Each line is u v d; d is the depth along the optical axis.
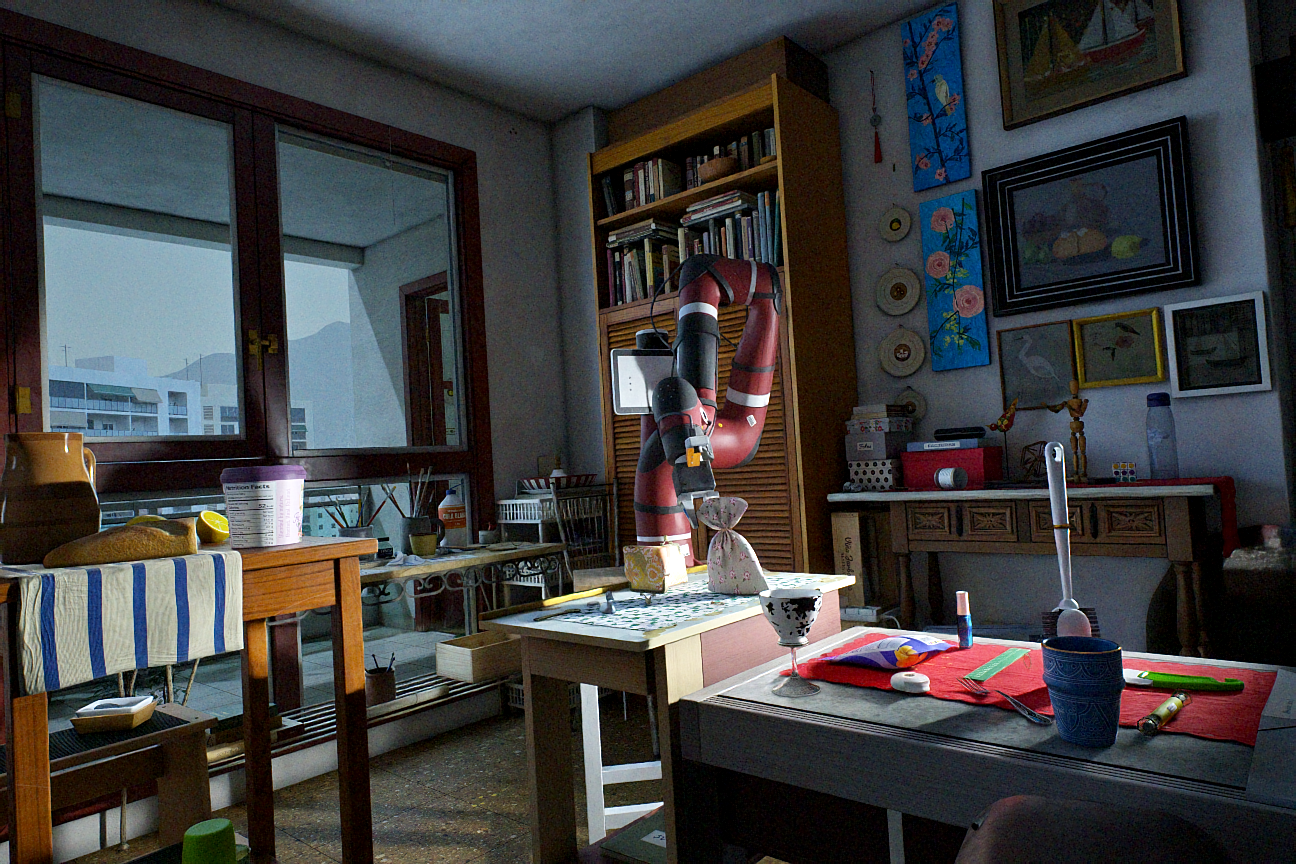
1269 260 2.238
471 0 2.596
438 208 4.593
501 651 2.750
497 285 3.286
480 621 1.353
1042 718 0.967
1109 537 2.161
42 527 1.077
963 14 2.728
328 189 4.191
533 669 1.373
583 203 3.439
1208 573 2.298
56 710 3.596
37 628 0.878
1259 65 2.327
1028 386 2.601
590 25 2.785
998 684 1.121
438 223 4.738
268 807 1.380
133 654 0.944
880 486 2.698
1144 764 0.822
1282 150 2.378
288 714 2.542
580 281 3.458
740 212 2.835
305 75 2.730
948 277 2.749
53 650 0.887
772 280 1.891
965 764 0.885
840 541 2.679
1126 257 2.413
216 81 2.498
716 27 2.847
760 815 1.091
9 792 0.884
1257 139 2.215
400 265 5.009
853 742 0.973
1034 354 2.583
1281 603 2.191
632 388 2.001
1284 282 2.605
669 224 3.170
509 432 3.280
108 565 0.989
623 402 1.988
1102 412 2.469
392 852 2.033
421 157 3.047
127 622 0.941
